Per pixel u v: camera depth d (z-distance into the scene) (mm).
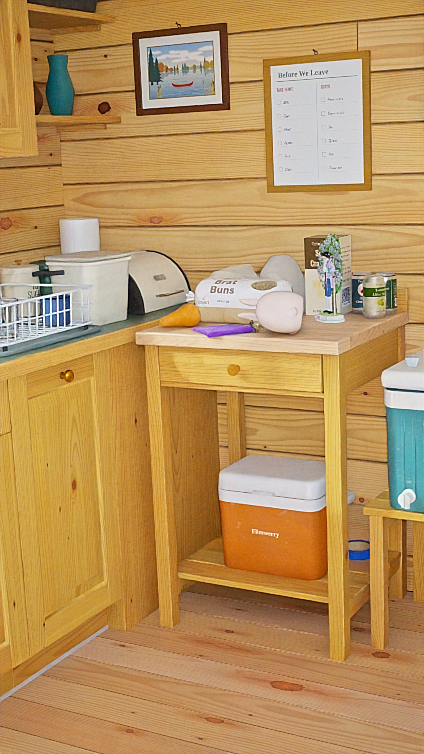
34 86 3383
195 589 3591
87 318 3179
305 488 3144
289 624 3293
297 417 3571
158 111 3578
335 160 3327
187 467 3555
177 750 2620
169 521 3250
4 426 2743
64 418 2961
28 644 2882
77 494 3035
